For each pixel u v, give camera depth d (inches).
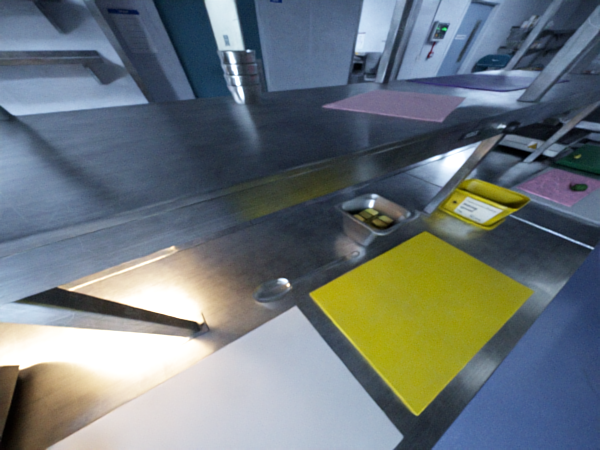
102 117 12.34
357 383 13.96
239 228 26.40
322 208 29.66
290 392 13.60
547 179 35.04
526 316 17.84
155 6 64.83
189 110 13.69
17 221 5.04
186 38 73.61
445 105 14.47
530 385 38.49
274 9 77.79
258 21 79.34
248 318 17.69
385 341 15.61
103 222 5.25
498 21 141.25
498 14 136.42
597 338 44.69
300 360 14.98
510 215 28.59
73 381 14.36
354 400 13.29
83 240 5.36
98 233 5.42
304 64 98.32
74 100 61.54
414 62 131.28
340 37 97.29
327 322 17.44
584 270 58.23
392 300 18.13
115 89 64.15
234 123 11.40
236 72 13.08
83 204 5.58
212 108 14.13
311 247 23.92
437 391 13.36
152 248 6.80
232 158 7.86
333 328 17.07
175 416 12.71
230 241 24.65
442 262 21.31
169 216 6.17
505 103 15.42
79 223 5.01
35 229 4.82
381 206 23.52
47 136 9.75
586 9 172.68
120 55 59.34
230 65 12.71
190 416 12.72
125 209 5.41
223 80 88.84
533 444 32.79
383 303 17.92
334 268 21.67
